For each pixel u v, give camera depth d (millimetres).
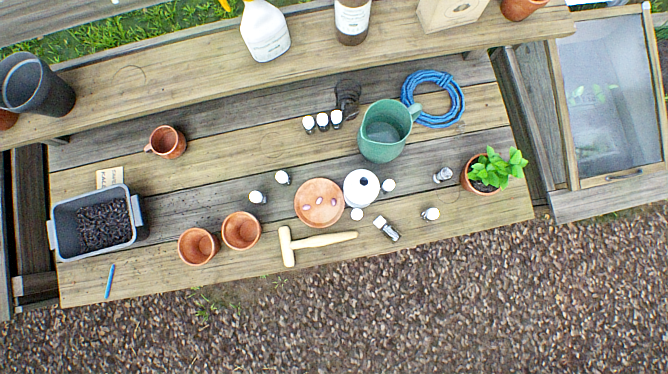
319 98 999
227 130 992
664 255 1734
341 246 939
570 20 633
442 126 955
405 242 937
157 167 981
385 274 1758
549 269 1741
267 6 511
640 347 1667
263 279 1768
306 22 642
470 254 1764
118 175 977
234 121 995
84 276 942
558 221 1185
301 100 999
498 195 948
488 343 1698
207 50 639
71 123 626
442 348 1701
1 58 1992
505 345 1693
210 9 1994
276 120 994
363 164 969
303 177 968
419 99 992
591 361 1666
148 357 1721
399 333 1716
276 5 1986
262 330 1732
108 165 986
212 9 1994
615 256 1741
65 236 888
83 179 982
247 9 500
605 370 1657
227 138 988
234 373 1703
